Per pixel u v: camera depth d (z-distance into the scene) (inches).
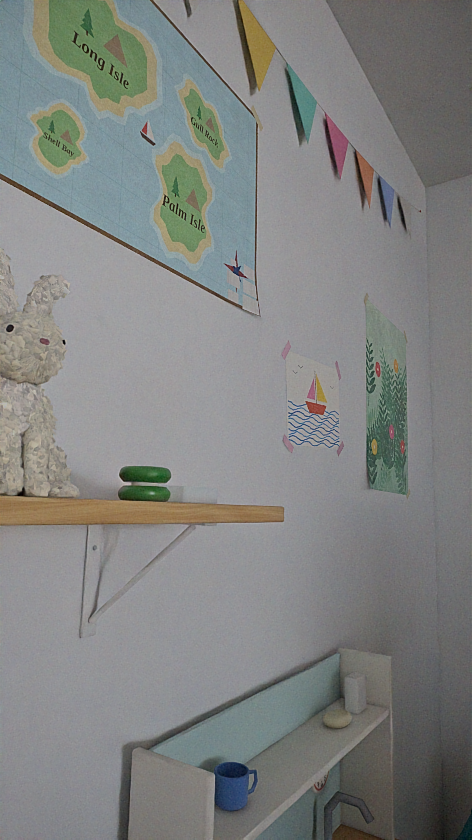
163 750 30.00
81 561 27.70
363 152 69.04
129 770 29.52
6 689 23.84
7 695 23.86
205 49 40.21
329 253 57.60
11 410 18.82
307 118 52.98
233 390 40.47
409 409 79.09
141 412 32.07
